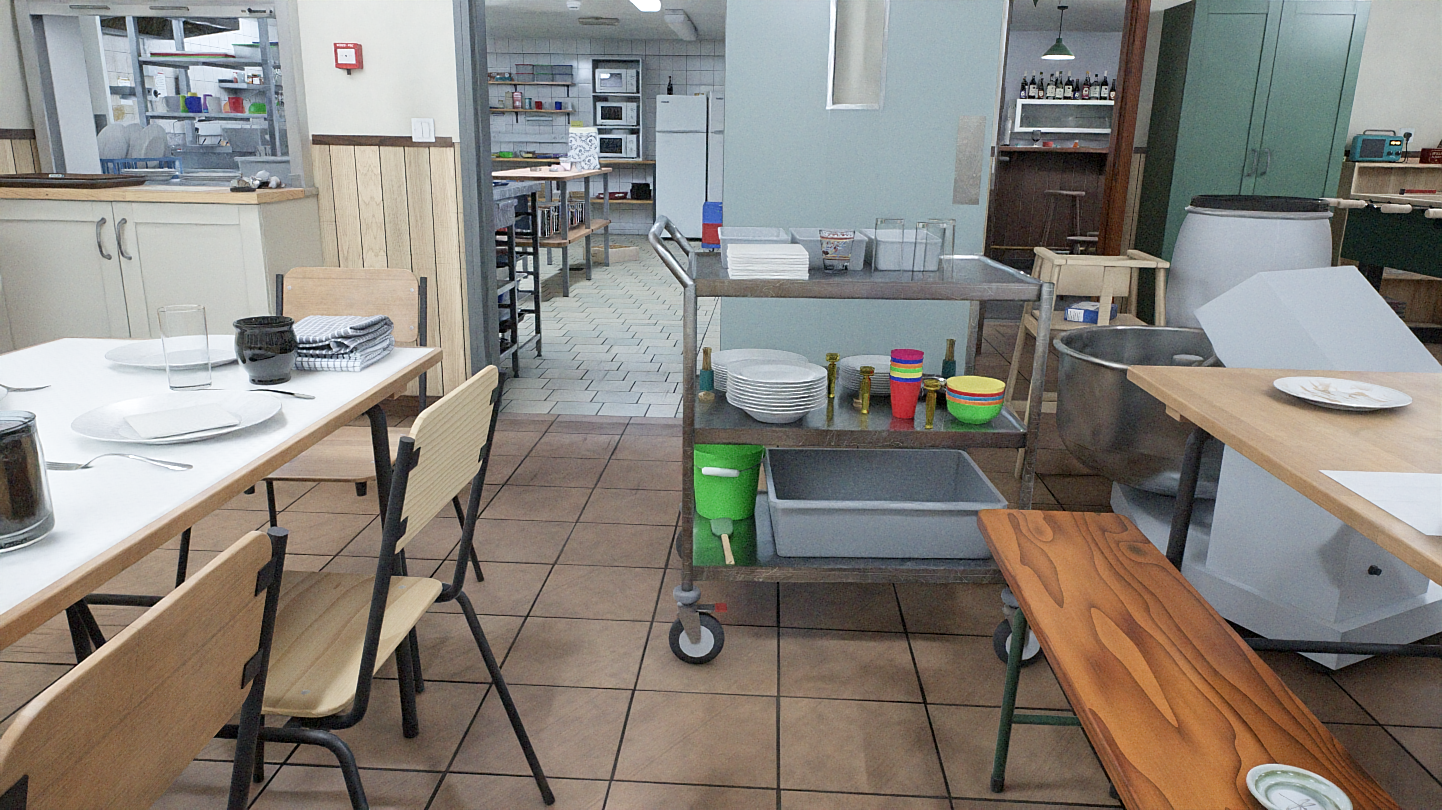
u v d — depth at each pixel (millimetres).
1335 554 2143
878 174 3527
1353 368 2120
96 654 610
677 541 2672
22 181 3463
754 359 2473
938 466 2553
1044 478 3452
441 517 3014
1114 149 6067
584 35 10905
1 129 3682
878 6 3567
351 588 1515
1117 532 1771
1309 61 5411
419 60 3709
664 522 3003
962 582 2171
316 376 1632
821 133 3544
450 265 3906
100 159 4219
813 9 3446
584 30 10386
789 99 3544
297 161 3759
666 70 11290
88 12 3656
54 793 592
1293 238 3218
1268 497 2268
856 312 3672
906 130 3464
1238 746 1146
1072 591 1534
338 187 3852
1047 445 3832
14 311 3585
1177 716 1204
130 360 1672
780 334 3770
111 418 1333
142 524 1011
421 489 1202
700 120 10809
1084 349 3131
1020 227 9048
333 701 1214
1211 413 1500
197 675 752
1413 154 5923
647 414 4161
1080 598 1511
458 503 2458
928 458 2548
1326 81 5432
